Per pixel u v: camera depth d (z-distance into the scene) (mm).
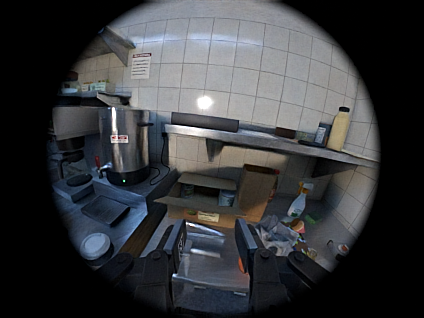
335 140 385
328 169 590
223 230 482
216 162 780
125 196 493
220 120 388
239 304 551
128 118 432
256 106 654
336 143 382
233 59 590
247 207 527
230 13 505
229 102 664
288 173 747
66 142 400
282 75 584
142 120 491
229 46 570
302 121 643
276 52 549
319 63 528
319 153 372
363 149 494
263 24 506
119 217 425
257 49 558
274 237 421
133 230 405
